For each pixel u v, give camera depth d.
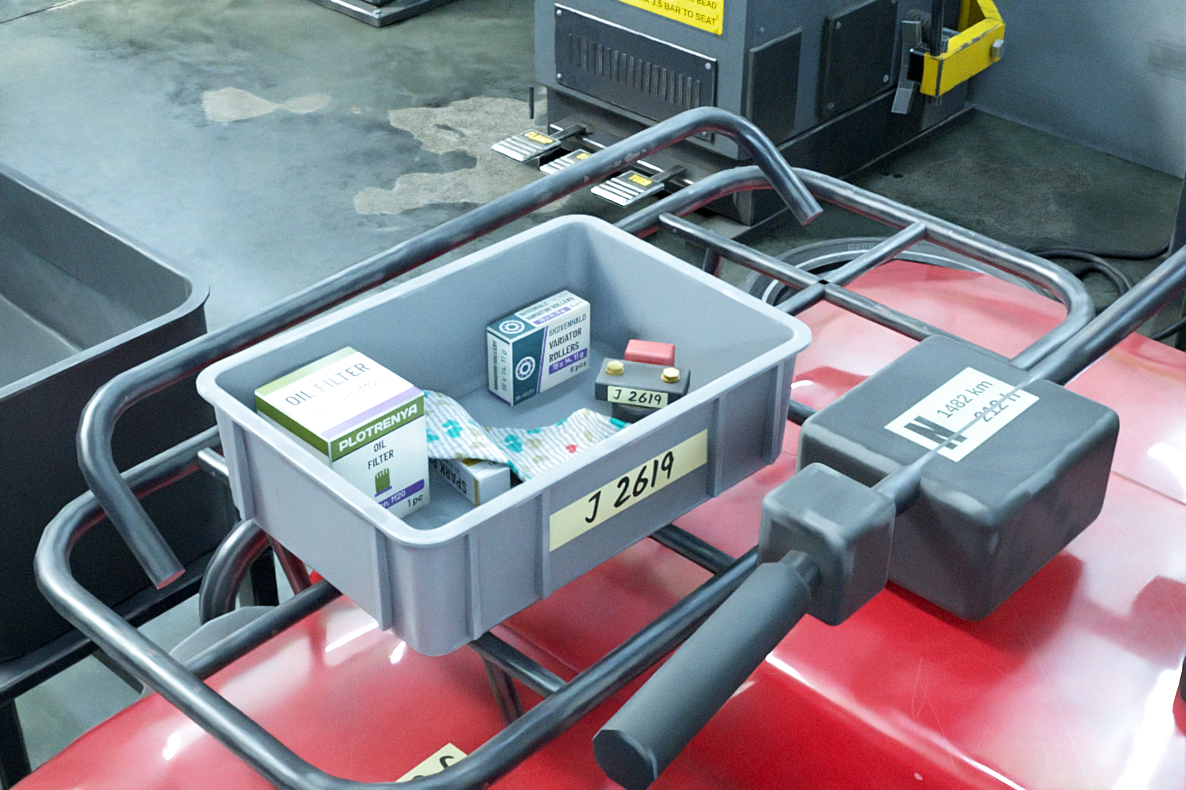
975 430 1.017
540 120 3.737
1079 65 3.588
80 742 1.143
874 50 3.322
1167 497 1.136
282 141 3.639
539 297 1.274
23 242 1.785
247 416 1.053
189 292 1.584
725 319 1.191
